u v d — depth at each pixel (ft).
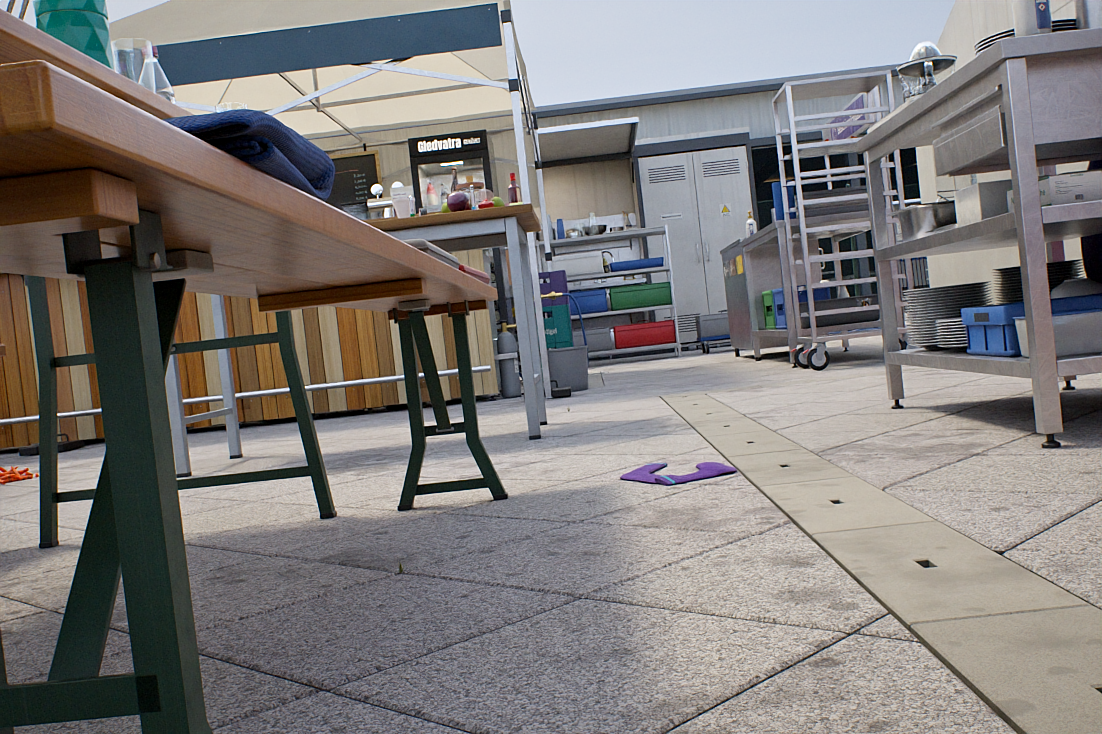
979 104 7.940
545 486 8.275
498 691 3.560
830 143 18.955
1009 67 7.277
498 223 12.156
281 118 28.928
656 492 7.381
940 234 9.017
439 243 14.024
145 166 1.656
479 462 7.830
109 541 2.314
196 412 21.278
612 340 41.129
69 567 6.974
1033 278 7.317
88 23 5.060
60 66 4.323
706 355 33.517
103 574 2.261
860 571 4.590
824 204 19.461
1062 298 9.071
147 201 1.972
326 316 21.133
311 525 7.619
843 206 20.245
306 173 2.840
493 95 28.851
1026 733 2.762
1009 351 8.174
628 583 4.848
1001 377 13.482
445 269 5.290
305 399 7.880
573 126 36.225
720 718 3.093
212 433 20.761
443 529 6.837
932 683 3.179
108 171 1.654
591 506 7.099
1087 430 8.018
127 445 2.041
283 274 3.888
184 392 21.277
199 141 1.895
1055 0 23.130
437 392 7.606
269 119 2.198
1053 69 7.422
